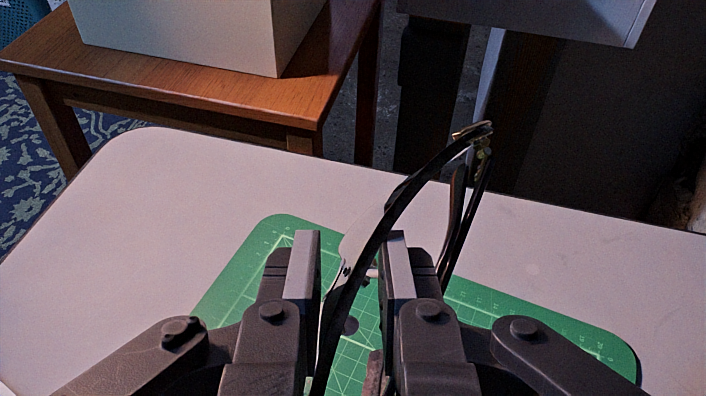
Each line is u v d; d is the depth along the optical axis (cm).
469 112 167.9
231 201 37.7
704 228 78.2
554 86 92.1
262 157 40.8
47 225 35.8
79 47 57.2
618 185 103.5
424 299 11.8
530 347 10.4
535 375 9.9
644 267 34.8
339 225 36.5
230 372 9.0
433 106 87.6
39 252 34.3
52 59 55.6
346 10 64.1
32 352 29.8
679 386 29.5
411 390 8.6
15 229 131.2
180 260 34.2
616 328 31.8
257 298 12.7
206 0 50.0
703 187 82.0
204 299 32.0
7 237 129.5
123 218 36.4
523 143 96.4
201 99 52.1
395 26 201.5
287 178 39.4
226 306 31.7
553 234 36.5
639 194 103.7
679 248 36.0
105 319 31.2
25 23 166.8
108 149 40.9
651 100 89.5
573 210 38.0
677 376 29.9
